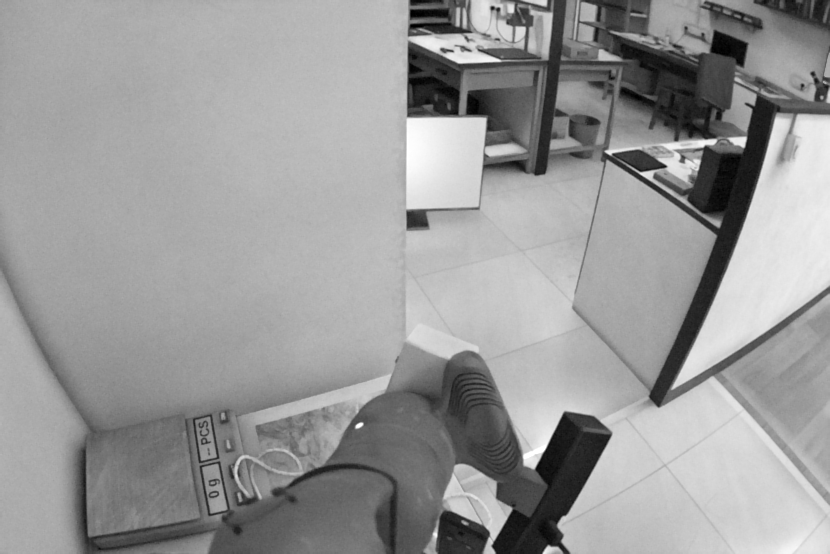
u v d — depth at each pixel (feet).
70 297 2.005
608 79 10.702
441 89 12.306
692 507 4.545
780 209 4.422
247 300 2.456
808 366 6.108
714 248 4.494
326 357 2.900
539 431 5.532
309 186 2.249
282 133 2.053
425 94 13.457
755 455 4.979
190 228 2.113
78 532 1.782
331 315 2.735
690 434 5.366
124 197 1.893
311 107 2.039
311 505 0.527
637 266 5.781
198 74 1.756
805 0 8.531
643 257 5.648
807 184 4.485
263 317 2.555
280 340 2.688
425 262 8.168
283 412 2.641
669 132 13.989
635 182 5.486
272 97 1.944
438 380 1.113
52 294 1.949
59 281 1.936
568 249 8.550
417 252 8.391
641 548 4.233
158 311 2.268
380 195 2.431
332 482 0.613
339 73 2.001
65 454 1.984
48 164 1.643
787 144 3.749
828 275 6.931
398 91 2.156
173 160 1.909
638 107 15.830
